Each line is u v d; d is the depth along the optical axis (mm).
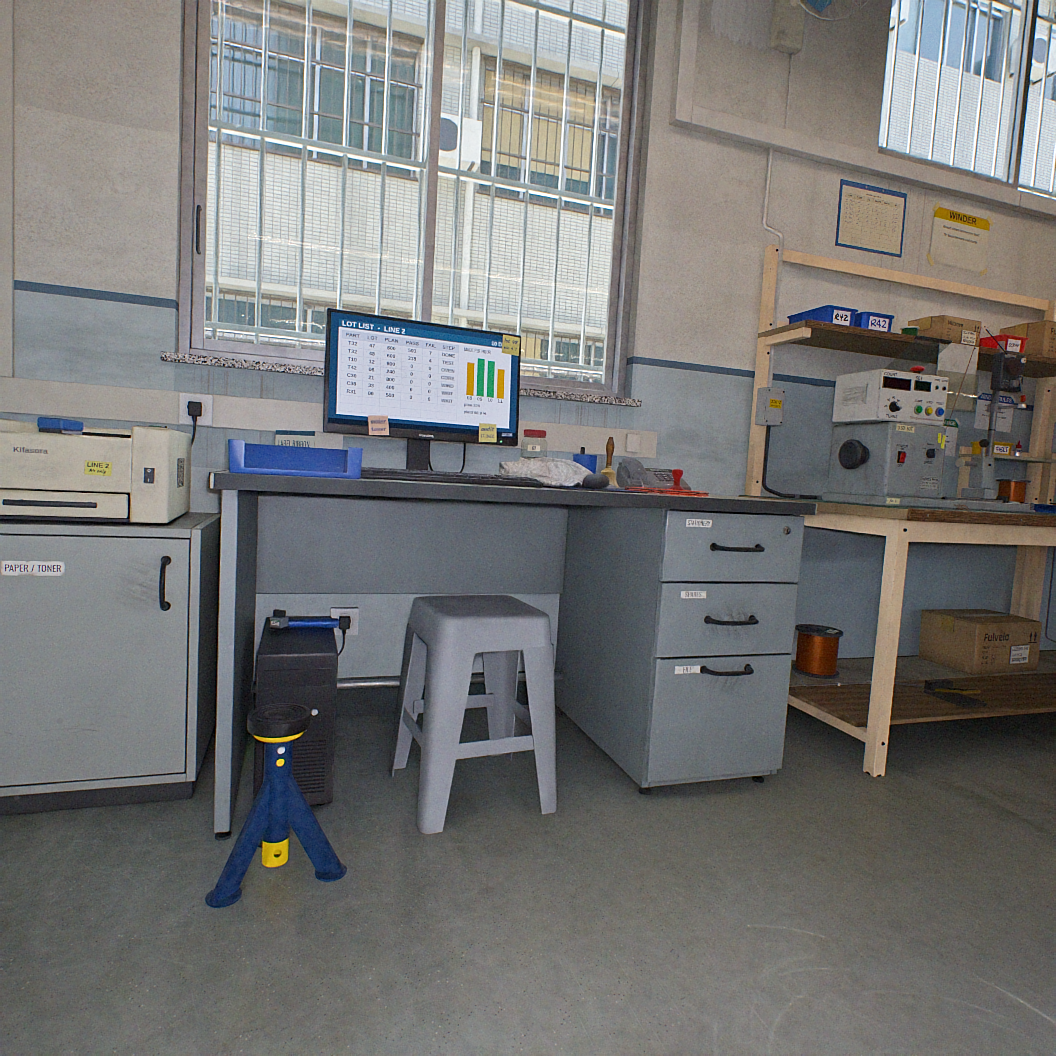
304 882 1250
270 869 1284
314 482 1301
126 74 1757
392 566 2002
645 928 1178
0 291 1701
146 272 1813
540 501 1450
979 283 2729
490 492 1413
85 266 1768
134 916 1132
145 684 1459
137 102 1771
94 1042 888
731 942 1155
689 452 2383
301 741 1490
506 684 1824
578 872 1333
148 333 1827
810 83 2398
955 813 1676
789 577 1704
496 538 2095
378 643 2100
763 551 1631
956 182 2594
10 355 1720
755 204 2374
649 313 2285
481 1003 991
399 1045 911
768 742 1731
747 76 2318
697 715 1656
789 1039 959
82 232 1759
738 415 2432
